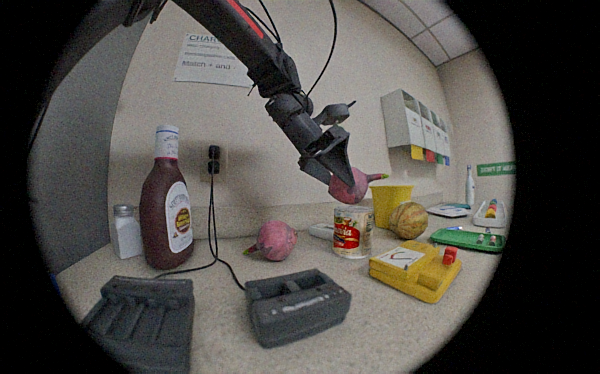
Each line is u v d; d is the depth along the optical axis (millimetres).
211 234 380
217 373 66
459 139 1098
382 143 644
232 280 205
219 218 389
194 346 88
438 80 1172
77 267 135
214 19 164
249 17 184
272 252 251
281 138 484
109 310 83
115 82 292
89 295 98
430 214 579
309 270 173
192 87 407
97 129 258
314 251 309
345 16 671
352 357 76
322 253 296
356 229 263
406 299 127
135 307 101
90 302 90
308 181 505
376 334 93
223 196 421
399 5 687
